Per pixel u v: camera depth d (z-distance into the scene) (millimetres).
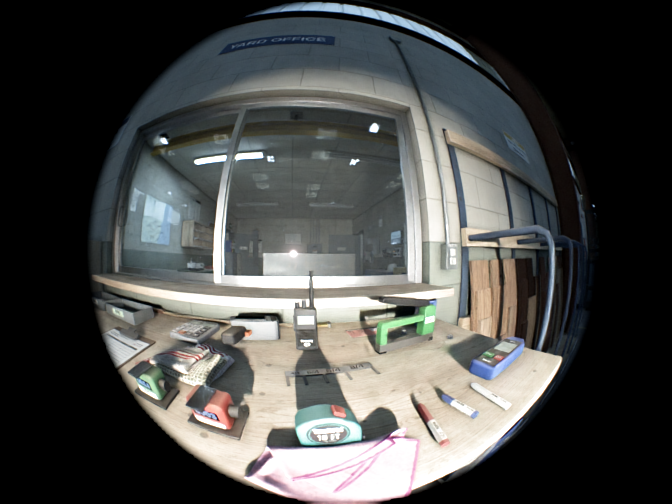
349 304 622
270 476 82
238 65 709
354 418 179
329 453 138
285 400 270
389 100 897
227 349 440
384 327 485
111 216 524
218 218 771
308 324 513
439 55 1125
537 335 993
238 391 266
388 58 941
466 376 298
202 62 631
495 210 1026
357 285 877
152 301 599
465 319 872
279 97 832
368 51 911
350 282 883
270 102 832
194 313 658
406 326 700
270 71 758
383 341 485
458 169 950
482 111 1127
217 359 315
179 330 427
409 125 969
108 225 501
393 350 499
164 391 153
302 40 803
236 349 452
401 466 109
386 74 916
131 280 504
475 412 168
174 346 355
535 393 134
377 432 191
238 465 87
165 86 561
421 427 185
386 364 421
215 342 465
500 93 1377
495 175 1058
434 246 896
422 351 470
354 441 164
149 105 539
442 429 166
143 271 673
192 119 750
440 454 114
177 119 688
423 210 931
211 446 101
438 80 1031
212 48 634
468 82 1159
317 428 156
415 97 944
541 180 1351
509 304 948
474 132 1046
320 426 157
